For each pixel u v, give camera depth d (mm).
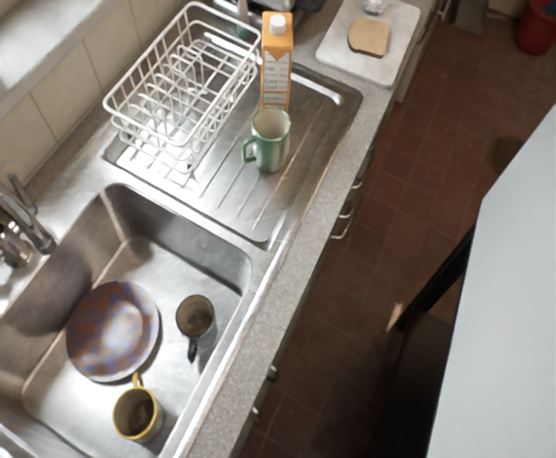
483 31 2559
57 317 874
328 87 1017
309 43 1087
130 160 902
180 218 849
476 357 745
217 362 718
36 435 727
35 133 832
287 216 853
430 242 1895
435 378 1394
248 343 738
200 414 679
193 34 1077
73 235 834
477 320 805
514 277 709
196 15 1114
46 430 796
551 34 2333
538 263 641
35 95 799
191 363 844
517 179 869
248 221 851
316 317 1716
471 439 649
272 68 828
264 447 1494
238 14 1016
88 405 839
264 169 898
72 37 820
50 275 813
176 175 892
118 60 973
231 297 954
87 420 827
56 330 886
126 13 940
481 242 954
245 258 823
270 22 796
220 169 904
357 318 1722
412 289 1790
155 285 958
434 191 2020
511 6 2598
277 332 749
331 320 1713
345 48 1068
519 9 2588
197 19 1101
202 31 1084
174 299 945
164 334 909
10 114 765
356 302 1752
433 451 785
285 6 989
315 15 1137
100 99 967
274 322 757
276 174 905
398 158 2098
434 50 2463
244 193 880
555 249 605
